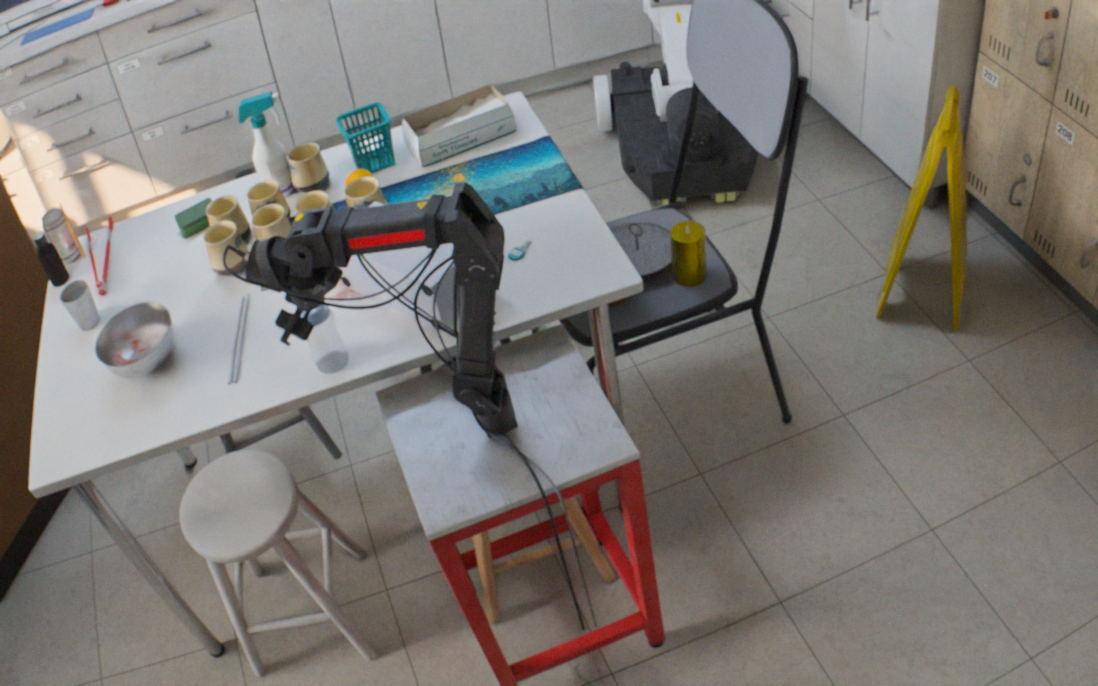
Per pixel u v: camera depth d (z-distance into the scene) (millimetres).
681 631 1959
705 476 2275
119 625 1870
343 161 2000
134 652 1821
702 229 2058
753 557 2101
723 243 2925
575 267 1722
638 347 2023
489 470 1456
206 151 2999
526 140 2036
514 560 1907
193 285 1696
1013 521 2150
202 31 2745
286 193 1899
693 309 2069
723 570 2076
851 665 1889
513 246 1769
